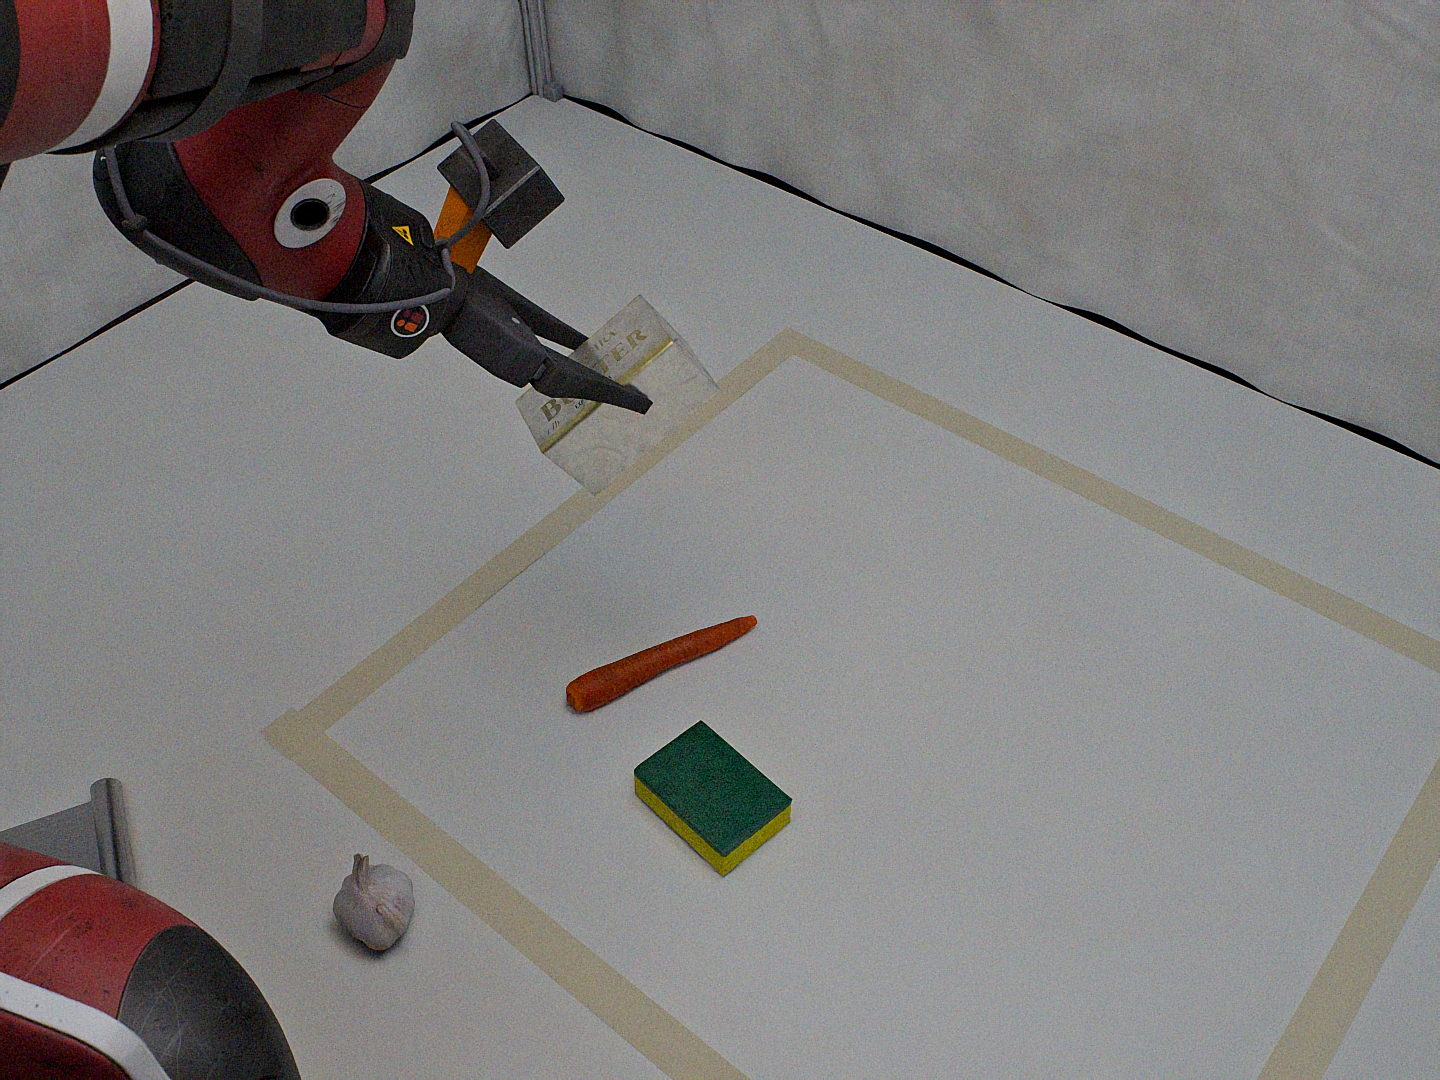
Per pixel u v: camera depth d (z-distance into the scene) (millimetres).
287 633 1197
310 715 1135
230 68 494
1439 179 1164
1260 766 1079
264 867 1037
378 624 1202
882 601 1207
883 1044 932
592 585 1228
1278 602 1195
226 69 492
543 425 980
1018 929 988
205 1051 522
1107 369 1418
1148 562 1231
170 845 1052
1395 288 1244
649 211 1639
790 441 1353
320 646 1186
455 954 985
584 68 1793
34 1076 326
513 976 972
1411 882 1005
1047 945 979
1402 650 1155
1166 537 1252
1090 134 1353
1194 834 1039
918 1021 943
